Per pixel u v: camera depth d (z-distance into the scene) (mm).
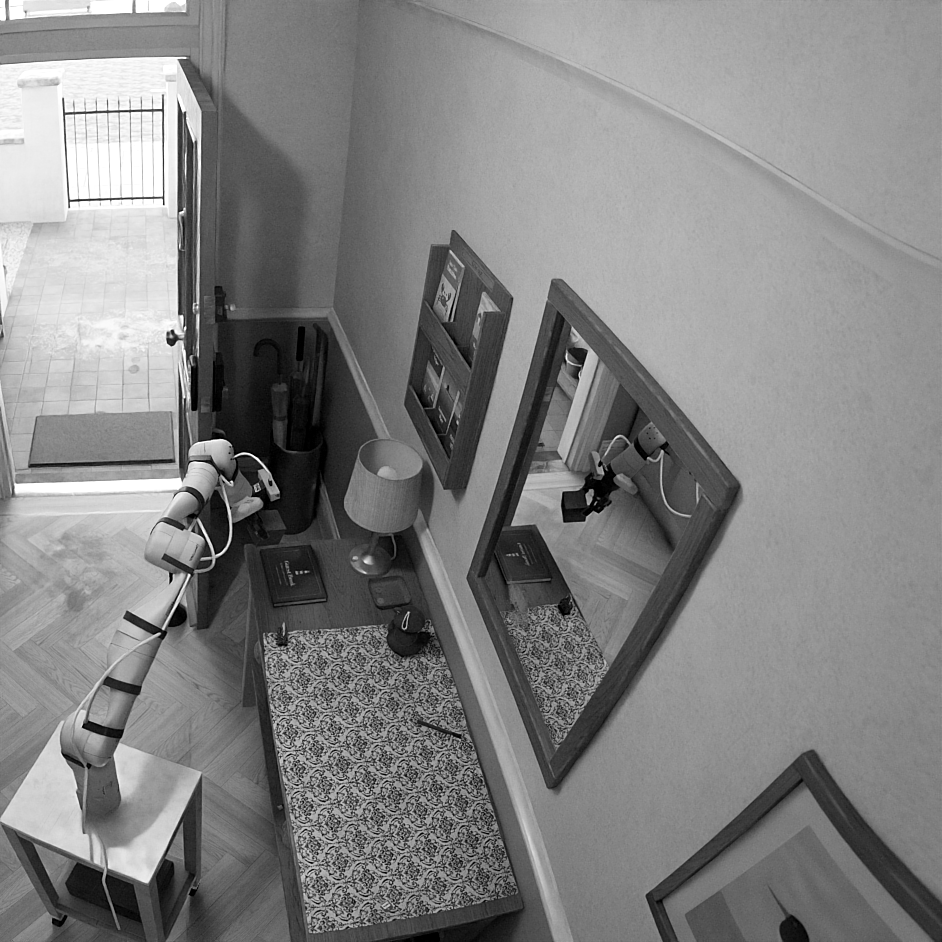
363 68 2539
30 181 6354
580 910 1148
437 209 1975
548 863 1309
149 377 4570
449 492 1986
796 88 672
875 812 585
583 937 1115
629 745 1095
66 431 4101
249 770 2539
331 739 1790
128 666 1452
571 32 1187
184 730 2672
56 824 1557
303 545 2321
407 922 1380
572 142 1257
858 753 606
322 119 2764
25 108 5976
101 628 3053
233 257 3071
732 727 831
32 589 3210
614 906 1038
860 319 627
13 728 2643
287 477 3325
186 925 2050
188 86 2197
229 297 3174
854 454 645
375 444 2137
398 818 1603
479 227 1716
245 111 2726
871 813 589
